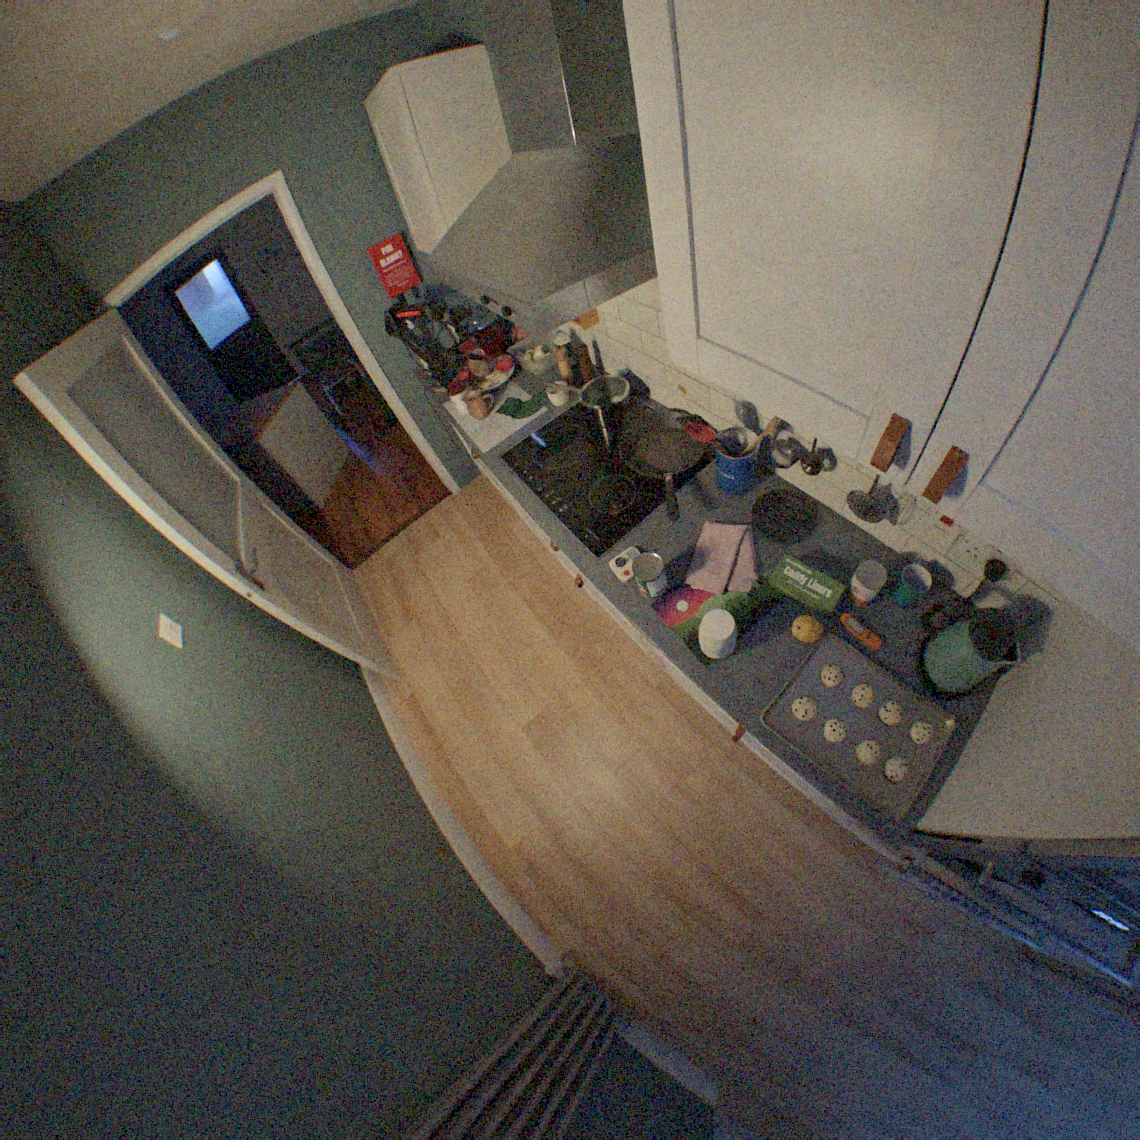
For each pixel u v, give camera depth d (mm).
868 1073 448
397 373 1890
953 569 903
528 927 990
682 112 390
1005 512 394
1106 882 181
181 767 397
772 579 964
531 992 665
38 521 268
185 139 593
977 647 642
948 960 726
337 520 2501
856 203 337
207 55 398
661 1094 413
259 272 3164
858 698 793
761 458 1261
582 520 1195
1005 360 310
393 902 662
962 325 326
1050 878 268
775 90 306
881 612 930
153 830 231
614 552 1124
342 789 904
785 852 1196
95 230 464
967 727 713
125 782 238
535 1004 589
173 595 697
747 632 944
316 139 1019
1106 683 370
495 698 1699
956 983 639
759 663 892
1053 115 155
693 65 337
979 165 226
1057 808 295
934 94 216
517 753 1532
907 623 900
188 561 848
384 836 891
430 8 860
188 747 455
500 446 1447
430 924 688
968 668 671
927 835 569
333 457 2780
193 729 506
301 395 2444
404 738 1510
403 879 784
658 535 1146
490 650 1857
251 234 2862
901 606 924
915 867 566
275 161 944
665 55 338
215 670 721
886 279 366
